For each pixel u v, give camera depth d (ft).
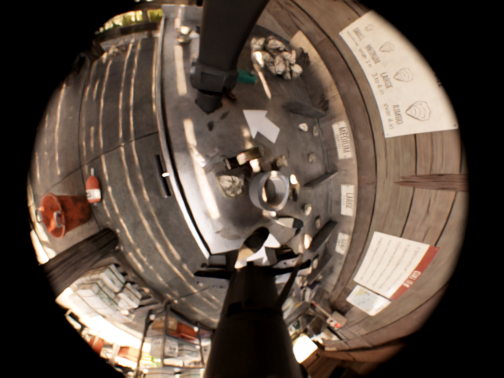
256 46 0.620
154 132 2.381
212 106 0.591
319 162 1.500
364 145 0.988
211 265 0.404
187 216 0.622
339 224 1.664
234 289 0.223
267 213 0.991
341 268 1.681
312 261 1.802
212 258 0.412
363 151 1.036
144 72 1.538
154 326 1.458
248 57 0.720
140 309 1.691
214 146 0.719
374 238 1.073
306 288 1.648
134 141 2.086
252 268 0.313
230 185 0.662
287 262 0.359
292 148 1.091
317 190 1.509
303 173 1.210
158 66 0.338
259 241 0.536
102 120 1.239
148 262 2.468
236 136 0.787
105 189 1.696
